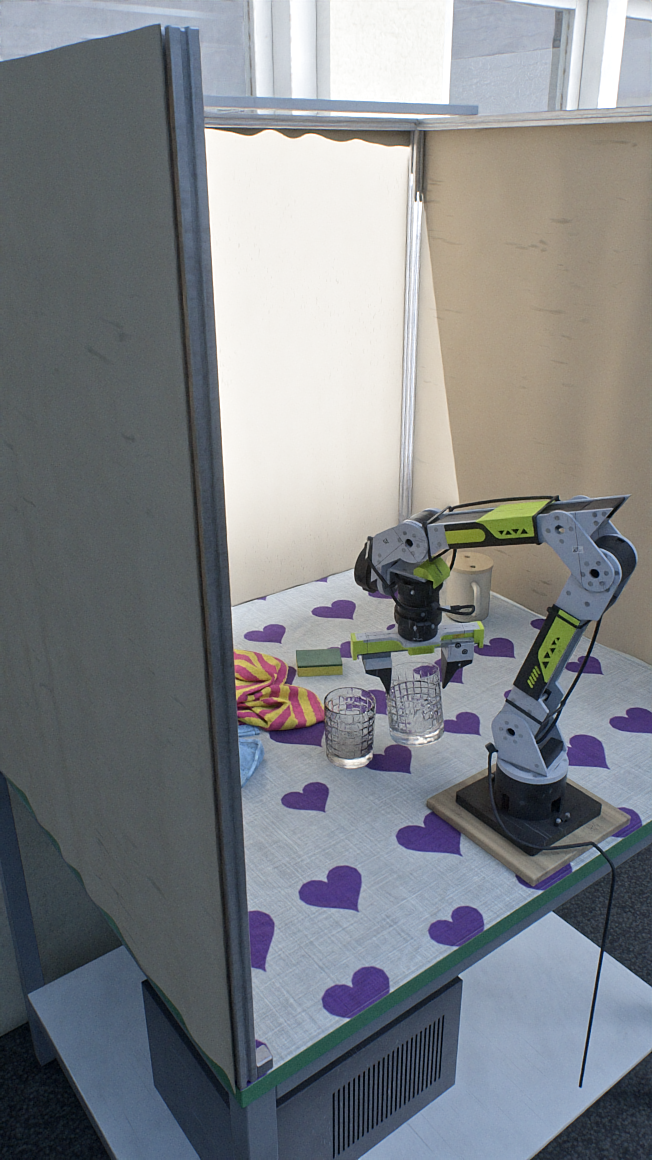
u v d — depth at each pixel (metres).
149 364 0.638
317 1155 1.424
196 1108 1.449
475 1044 1.700
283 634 1.751
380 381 1.903
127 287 0.632
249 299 1.651
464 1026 1.736
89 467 0.776
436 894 1.129
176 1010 0.995
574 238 1.534
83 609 0.880
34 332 0.793
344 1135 1.452
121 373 0.671
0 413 0.938
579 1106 1.588
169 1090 1.551
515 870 1.157
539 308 1.627
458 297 1.774
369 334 1.847
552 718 1.219
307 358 1.771
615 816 1.240
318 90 1.741
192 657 0.707
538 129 1.535
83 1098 1.613
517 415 1.737
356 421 1.902
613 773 1.350
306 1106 1.359
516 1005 1.778
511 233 1.637
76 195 0.657
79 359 0.734
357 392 1.878
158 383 0.634
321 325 1.770
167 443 0.647
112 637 0.838
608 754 1.393
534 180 1.568
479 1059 1.672
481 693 1.554
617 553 1.035
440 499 1.967
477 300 1.739
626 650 1.673
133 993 1.808
